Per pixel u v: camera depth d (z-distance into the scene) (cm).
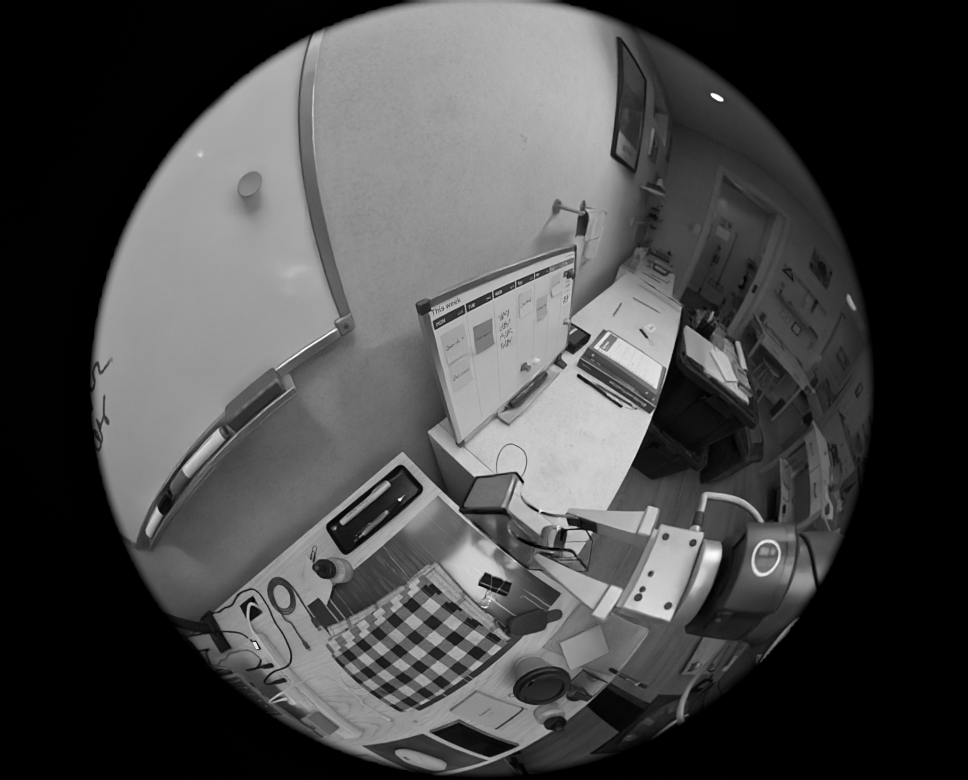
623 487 112.9
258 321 16.5
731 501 12.1
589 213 42.6
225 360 14.7
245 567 23.9
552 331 55.2
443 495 42.6
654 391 52.9
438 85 12.1
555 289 47.8
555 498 42.2
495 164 27.2
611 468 45.9
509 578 32.8
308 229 15.7
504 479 17.4
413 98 12.3
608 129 37.2
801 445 61.2
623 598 10.7
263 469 24.6
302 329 21.3
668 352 72.8
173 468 9.9
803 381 84.1
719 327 83.3
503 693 16.6
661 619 7.2
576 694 12.9
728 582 5.2
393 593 28.8
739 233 188.1
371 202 19.7
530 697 11.8
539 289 43.5
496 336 40.2
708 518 92.2
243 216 9.6
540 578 32.7
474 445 49.2
